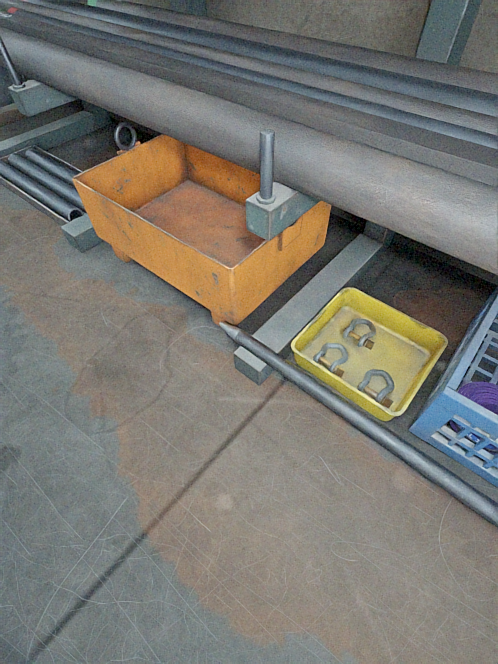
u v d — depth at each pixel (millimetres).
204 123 401
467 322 687
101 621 424
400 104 443
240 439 557
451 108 420
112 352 665
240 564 456
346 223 890
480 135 377
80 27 697
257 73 509
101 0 814
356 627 415
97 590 443
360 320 677
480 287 743
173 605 432
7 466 540
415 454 464
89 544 474
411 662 396
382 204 313
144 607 431
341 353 638
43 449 555
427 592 433
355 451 541
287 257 648
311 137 343
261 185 365
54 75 545
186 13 702
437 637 408
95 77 490
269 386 613
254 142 370
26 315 728
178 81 531
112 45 612
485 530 472
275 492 508
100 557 464
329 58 527
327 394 521
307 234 664
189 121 413
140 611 429
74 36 654
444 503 493
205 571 452
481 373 608
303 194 402
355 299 692
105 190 760
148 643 411
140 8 754
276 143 357
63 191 943
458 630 411
